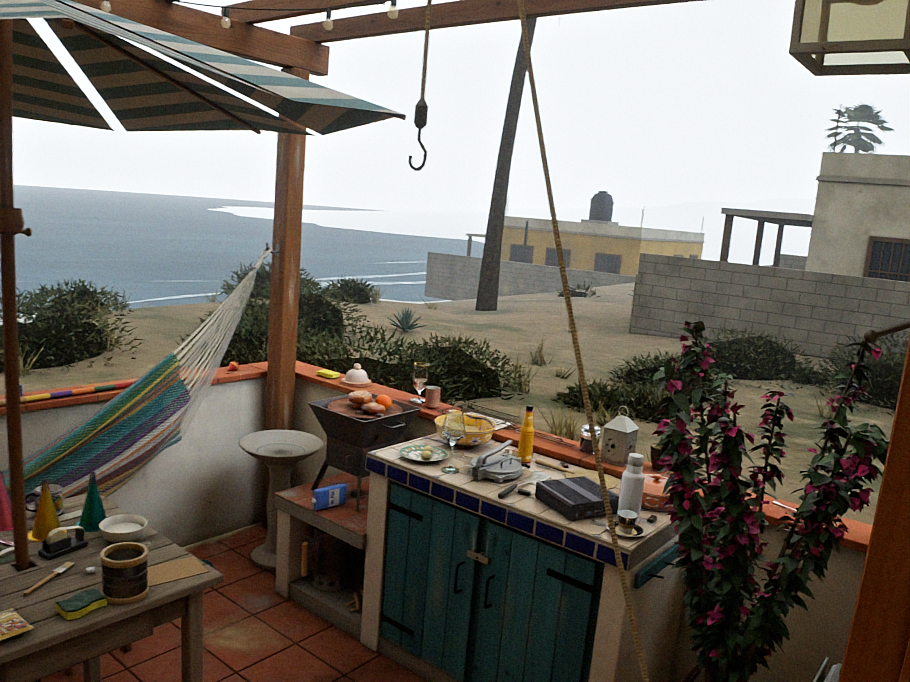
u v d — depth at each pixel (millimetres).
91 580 1988
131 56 2114
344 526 3018
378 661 2940
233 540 3879
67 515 2367
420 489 2717
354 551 3654
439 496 2660
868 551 660
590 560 2318
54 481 2839
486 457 2684
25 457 3059
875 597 659
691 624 2115
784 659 2489
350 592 3304
